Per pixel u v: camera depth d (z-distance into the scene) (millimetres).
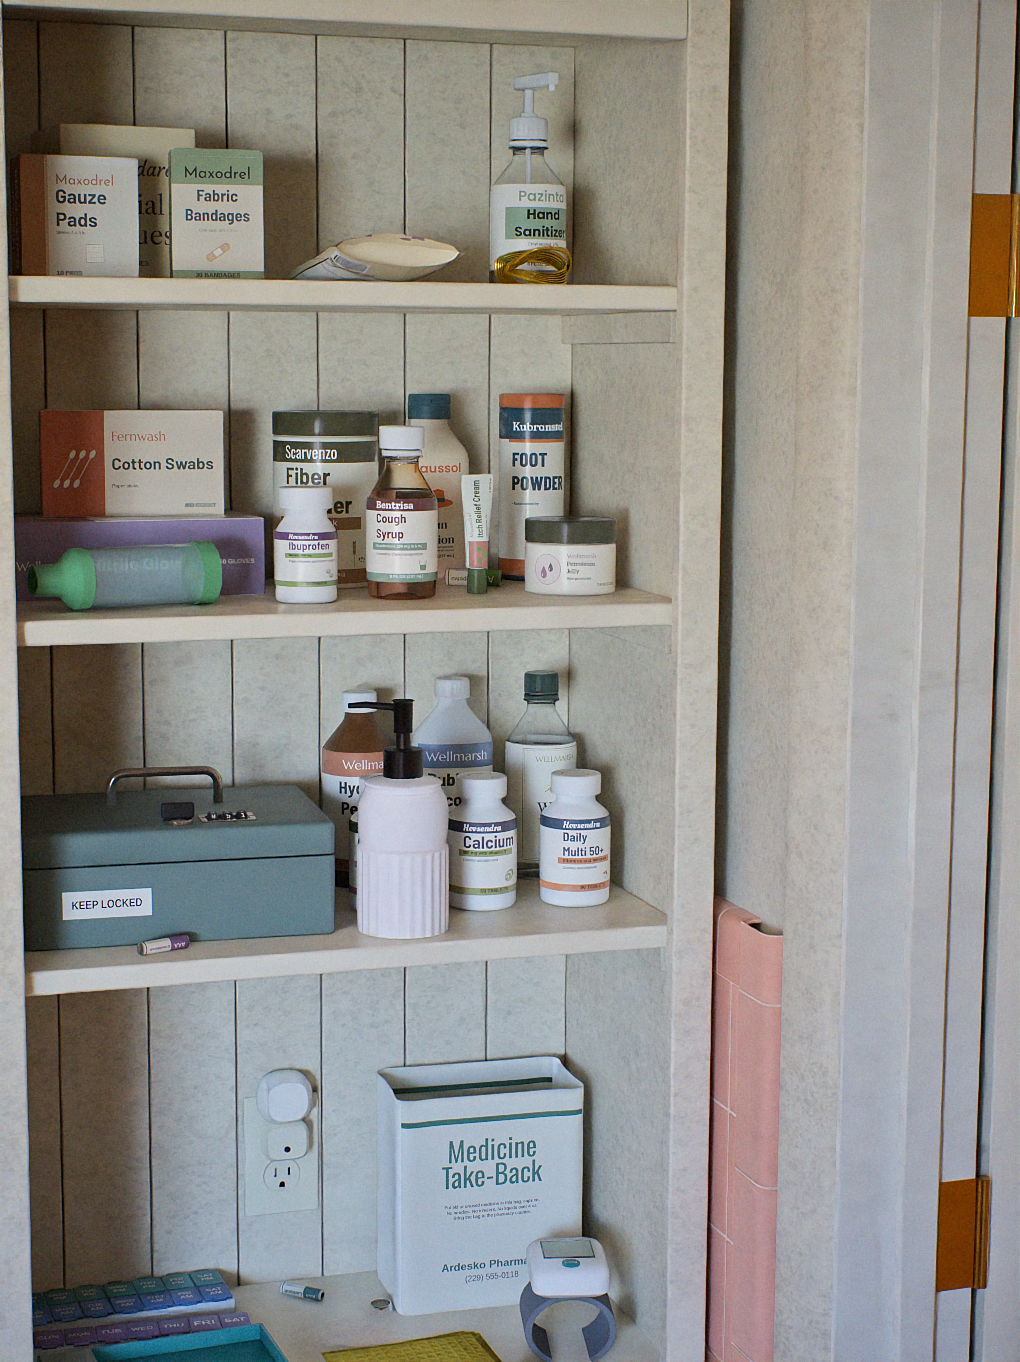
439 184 2105
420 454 1930
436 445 2074
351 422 1996
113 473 1957
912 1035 1803
